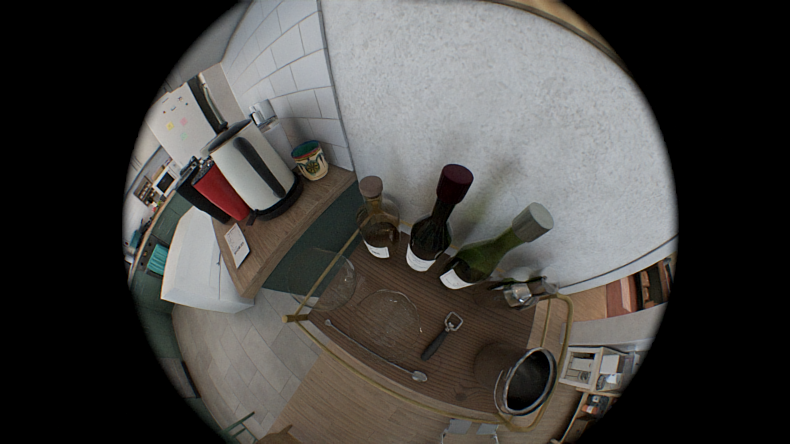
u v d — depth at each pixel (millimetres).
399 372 245
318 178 369
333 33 109
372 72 160
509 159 173
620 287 782
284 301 947
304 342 803
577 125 80
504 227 276
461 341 280
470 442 354
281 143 322
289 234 285
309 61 155
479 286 314
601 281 166
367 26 95
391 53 126
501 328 288
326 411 524
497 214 262
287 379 615
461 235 383
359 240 634
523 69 78
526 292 174
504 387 125
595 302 809
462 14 55
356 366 751
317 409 520
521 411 93
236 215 274
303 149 336
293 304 945
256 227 286
